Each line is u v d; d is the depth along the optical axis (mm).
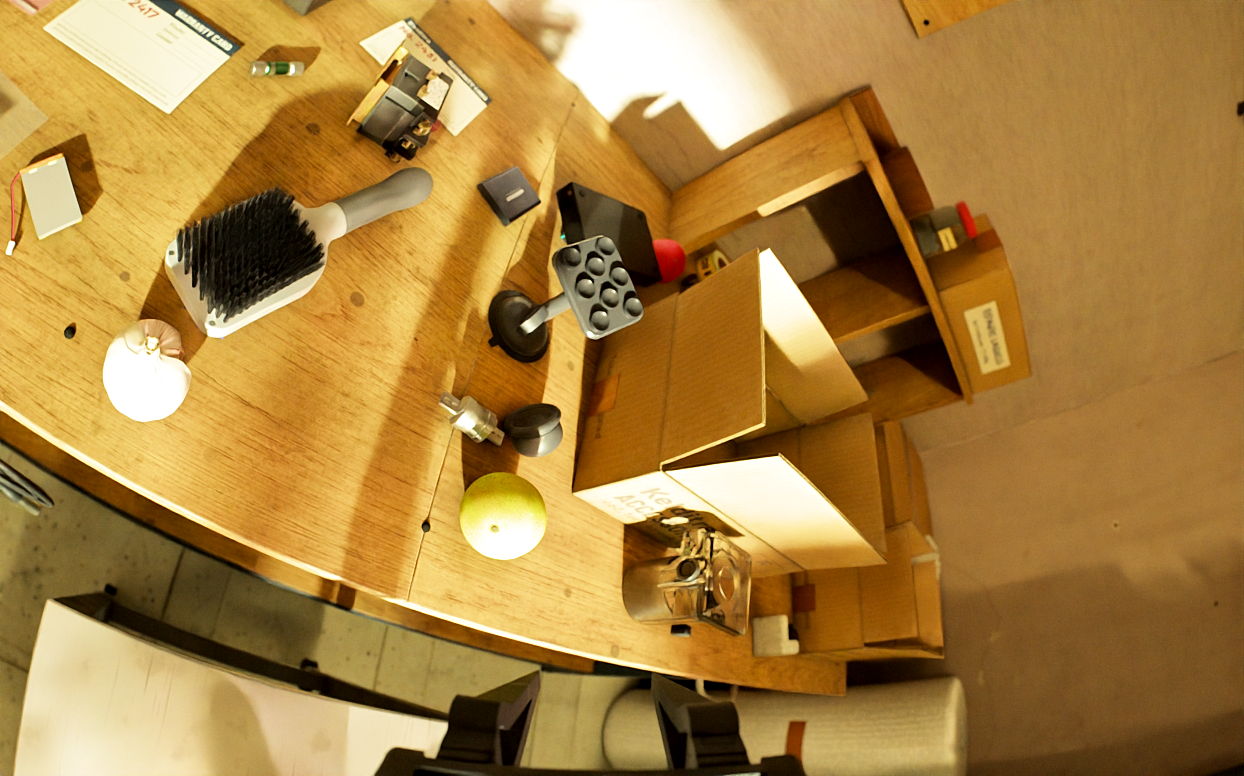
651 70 751
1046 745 983
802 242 1017
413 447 405
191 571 797
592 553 529
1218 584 840
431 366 440
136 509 613
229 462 285
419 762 149
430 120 420
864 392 707
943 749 914
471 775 148
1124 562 1067
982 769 1062
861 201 913
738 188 804
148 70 258
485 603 414
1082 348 1137
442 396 425
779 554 613
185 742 269
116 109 239
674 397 502
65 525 607
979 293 820
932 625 876
